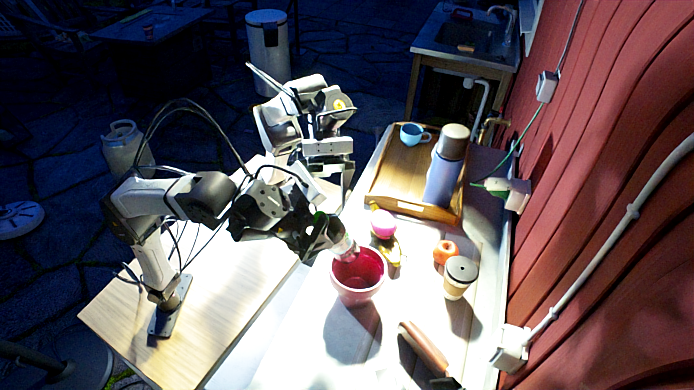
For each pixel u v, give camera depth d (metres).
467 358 0.851
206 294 1.028
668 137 0.385
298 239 0.632
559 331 0.556
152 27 2.647
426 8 5.476
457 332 0.897
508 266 0.975
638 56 0.505
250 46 3.060
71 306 1.771
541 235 0.813
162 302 0.933
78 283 1.879
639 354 0.336
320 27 4.678
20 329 1.683
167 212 0.619
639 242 0.391
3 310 1.753
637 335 0.346
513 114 1.769
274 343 0.861
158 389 1.370
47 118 3.047
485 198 1.249
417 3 5.640
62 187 2.413
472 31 2.391
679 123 0.376
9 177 2.463
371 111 3.261
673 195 0.351
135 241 0.696
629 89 0.510
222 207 0.577
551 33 1.246
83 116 3.072
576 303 0.526
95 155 2.678
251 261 1.115
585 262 0.539
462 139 0.982
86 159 2.641
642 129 0.445
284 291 1.643
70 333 1.638
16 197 2.322
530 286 0.784
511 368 0.689
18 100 3.240
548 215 0.802
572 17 0.960
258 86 3.290
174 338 0.929
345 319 0.912
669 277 0.326
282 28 2.969
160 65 2.893
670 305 0.317
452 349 0.866
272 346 0.856
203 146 2.794
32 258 1.975
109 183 2.462
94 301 0.982
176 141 2.826
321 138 0.648
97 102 3.244
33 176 2.484
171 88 3.103
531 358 0.639
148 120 3.023
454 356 0.853
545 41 1.340
